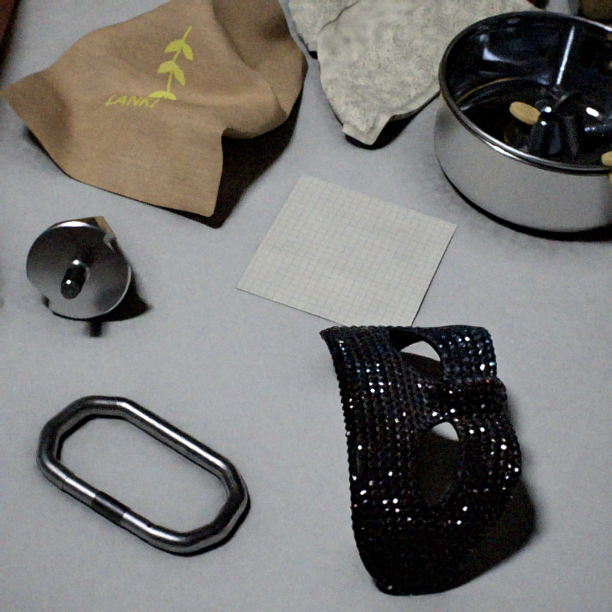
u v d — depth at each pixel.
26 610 0.838
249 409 0.945
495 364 0.910
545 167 1.021
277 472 0.916
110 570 0.860
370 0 1.181
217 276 1.014
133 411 0.922
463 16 1.177
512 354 0.997
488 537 0.902
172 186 1.041
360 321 1.001
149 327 0.979
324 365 0.974
